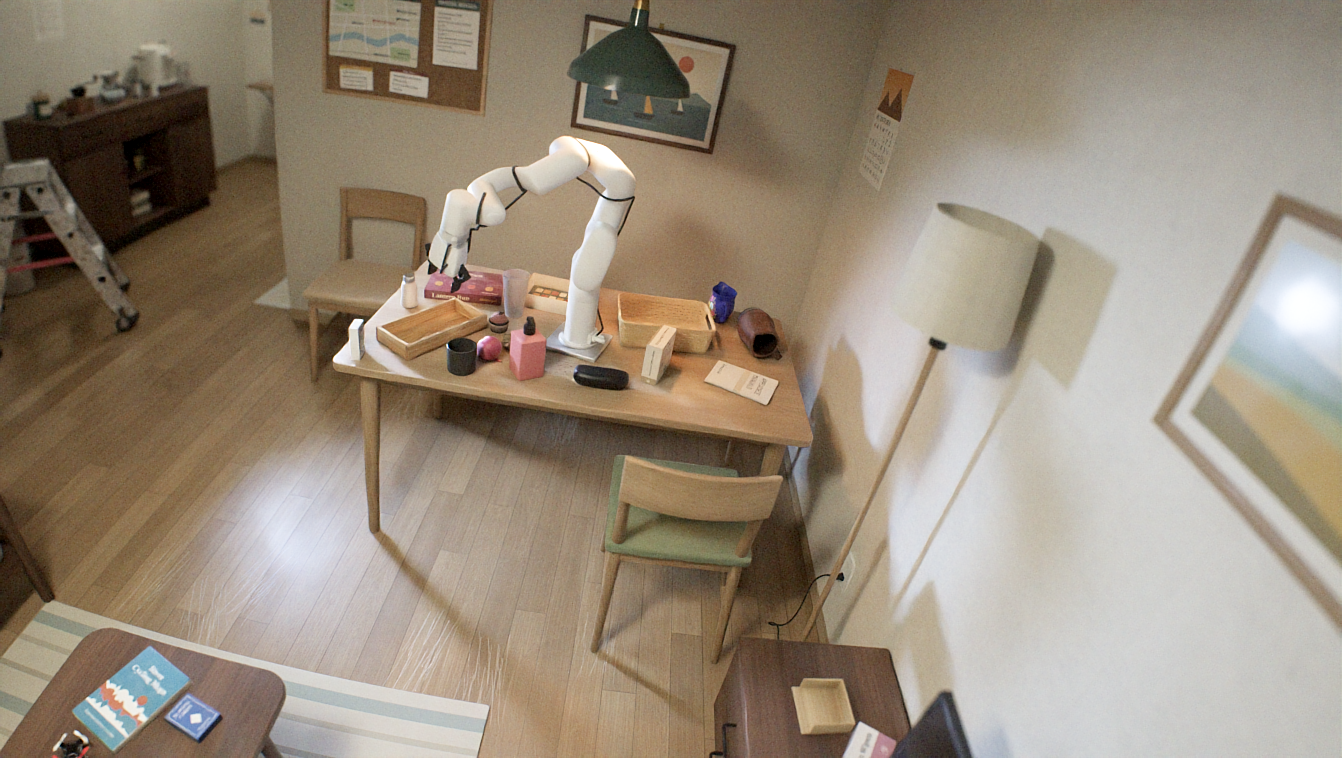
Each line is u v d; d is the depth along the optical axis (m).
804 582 2.260
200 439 2.209
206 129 3.805
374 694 1.568
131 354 2.523
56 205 2.238
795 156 2.718
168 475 2.019
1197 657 0.706
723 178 2.765
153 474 2.002
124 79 3.382
